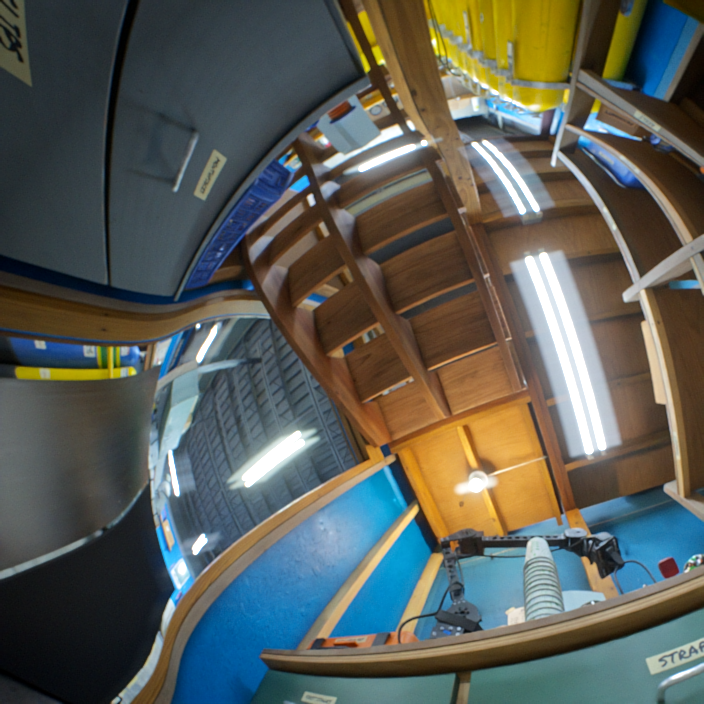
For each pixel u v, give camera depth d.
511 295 1.350
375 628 1.122
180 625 0.191
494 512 1.757
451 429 1.544
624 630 0.349
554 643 0.355
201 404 2.089
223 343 1.553
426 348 1.157
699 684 0.227
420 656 0.375
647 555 1.318
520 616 1.243
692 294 0.770
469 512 1.910
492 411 1.506
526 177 0.874
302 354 0.829
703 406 0.961
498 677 0.335
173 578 1.860
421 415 1.457
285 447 1.957
